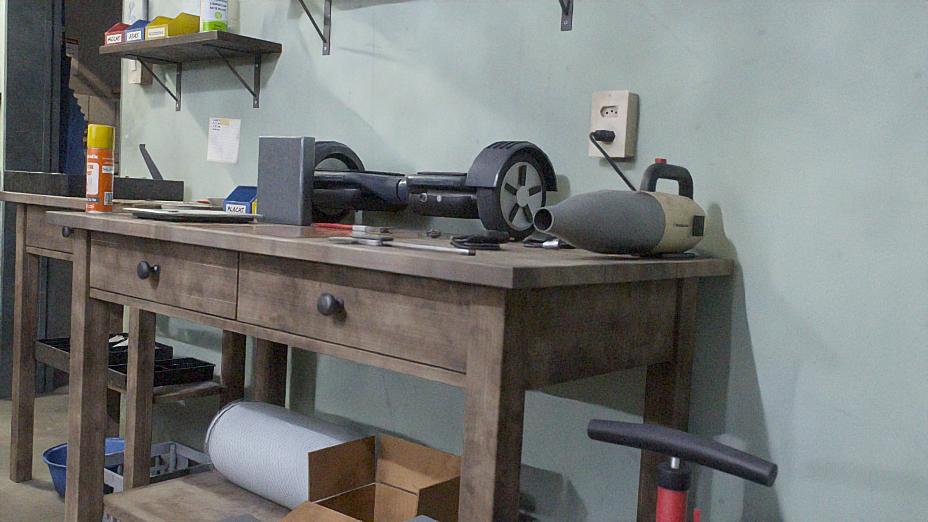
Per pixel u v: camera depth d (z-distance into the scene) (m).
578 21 1.630
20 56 3.366
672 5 1.504
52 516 2.260
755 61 1.409
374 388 2.013
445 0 1.851
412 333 1.158
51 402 3.385
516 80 1.728
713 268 1.369
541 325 1.121
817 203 1.347
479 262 1.022
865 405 1.306
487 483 1.065
